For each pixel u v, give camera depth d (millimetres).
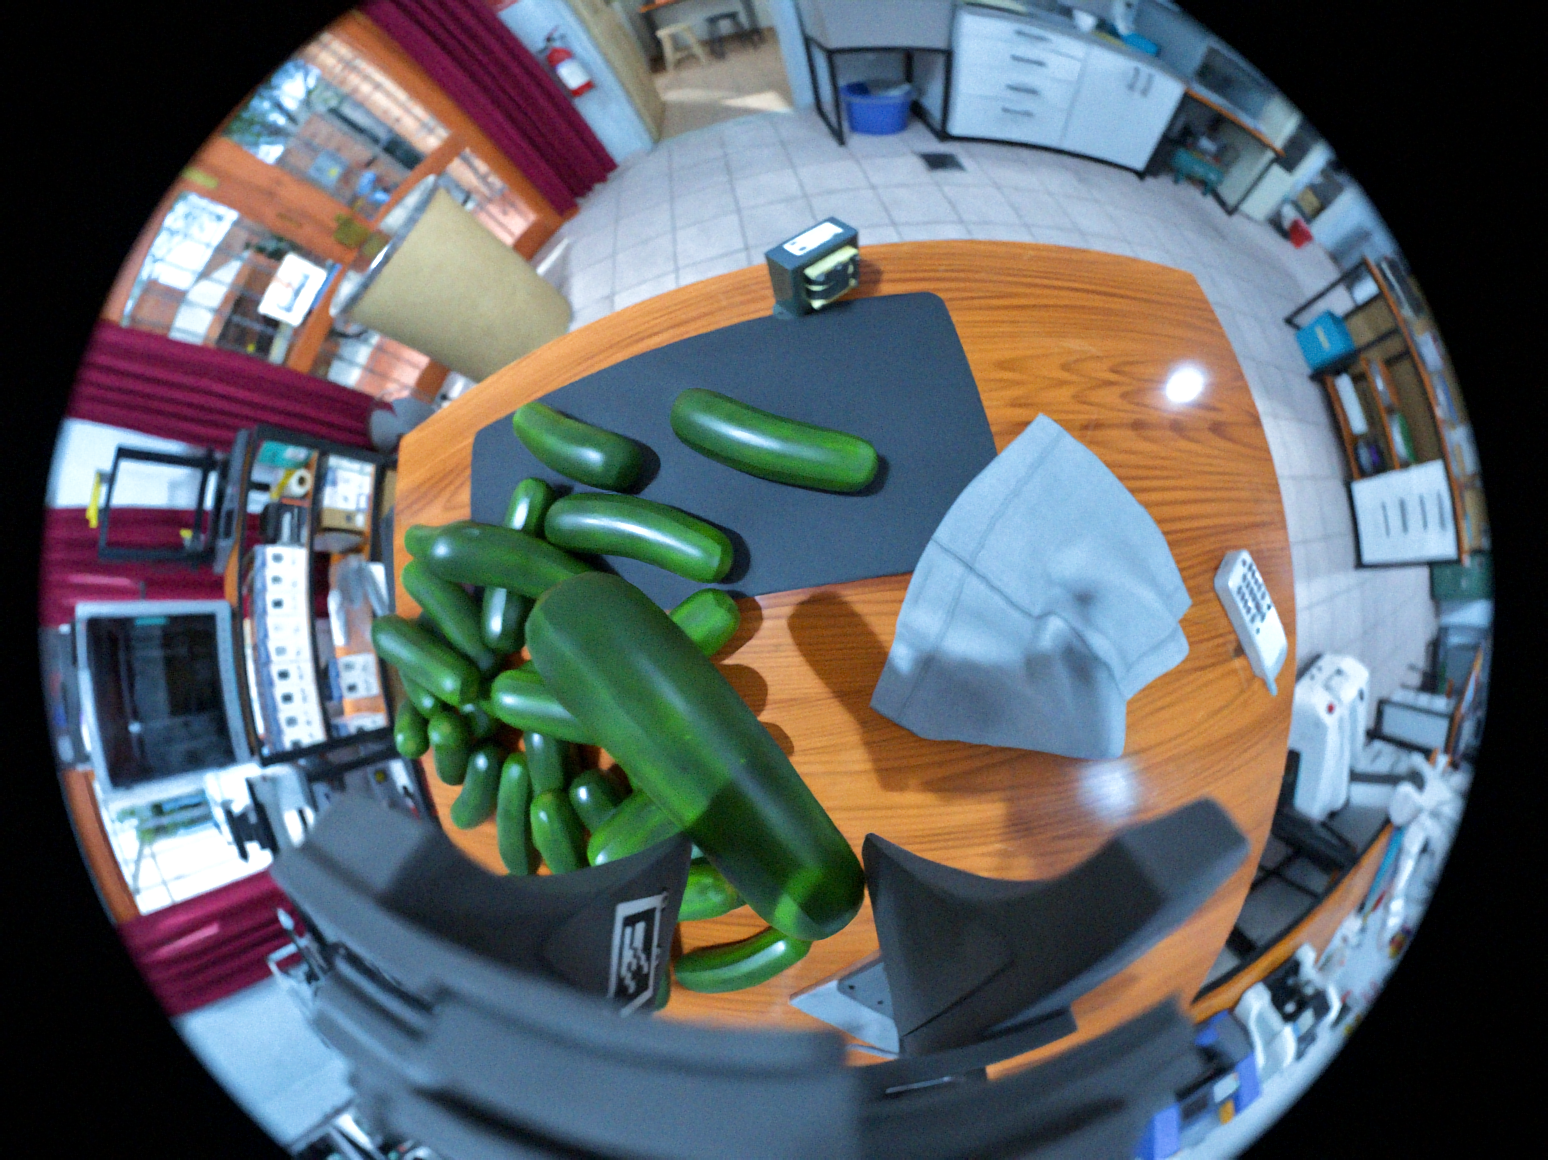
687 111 1289
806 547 280
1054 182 907
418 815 1126
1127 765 232
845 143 1116
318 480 814
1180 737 219
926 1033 53
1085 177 852
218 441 505
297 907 486
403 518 387
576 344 327
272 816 553
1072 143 730
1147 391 220
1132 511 228
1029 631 243
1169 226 756
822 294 252
